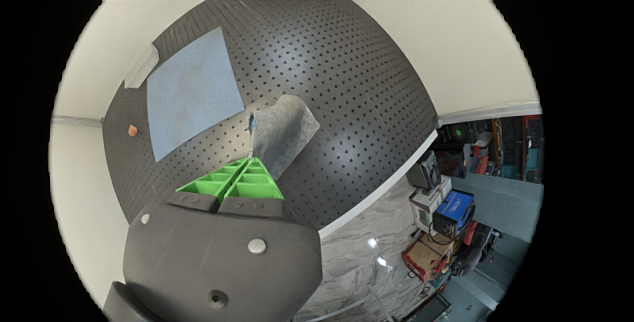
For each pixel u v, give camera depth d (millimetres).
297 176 338
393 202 1150
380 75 338
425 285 1384
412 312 1527
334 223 353
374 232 1154
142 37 201
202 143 319
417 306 1503
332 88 332
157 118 300
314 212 345
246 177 99
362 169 347
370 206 1133
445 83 256
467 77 161
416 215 1117
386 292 1260
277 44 317
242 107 319
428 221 927
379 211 1143
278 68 322
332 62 329
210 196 69
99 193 182
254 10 302
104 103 215
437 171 789
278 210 64
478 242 510
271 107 198
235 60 313
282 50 319
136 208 307
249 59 315
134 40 174
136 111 290
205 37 296
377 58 338
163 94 297
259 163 124
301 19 315
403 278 1264
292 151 329
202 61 302
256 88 327
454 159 768
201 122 314
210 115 315
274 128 168
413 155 360
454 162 772
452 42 140
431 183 810
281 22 312
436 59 235
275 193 82
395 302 1326
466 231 761
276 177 329
